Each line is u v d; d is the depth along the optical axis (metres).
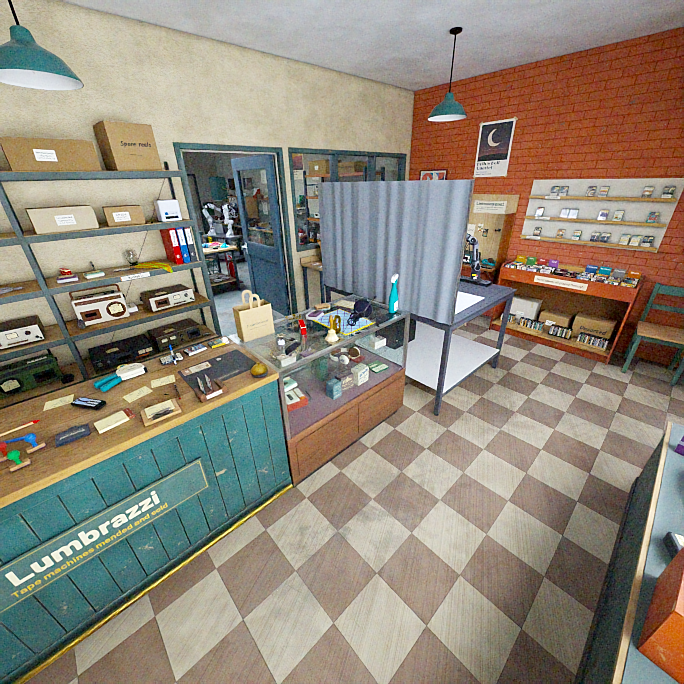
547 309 3.916
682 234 2.911
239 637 1.396
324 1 2.079
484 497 1.984
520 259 3.917
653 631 0.870
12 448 1.169
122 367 1.608
